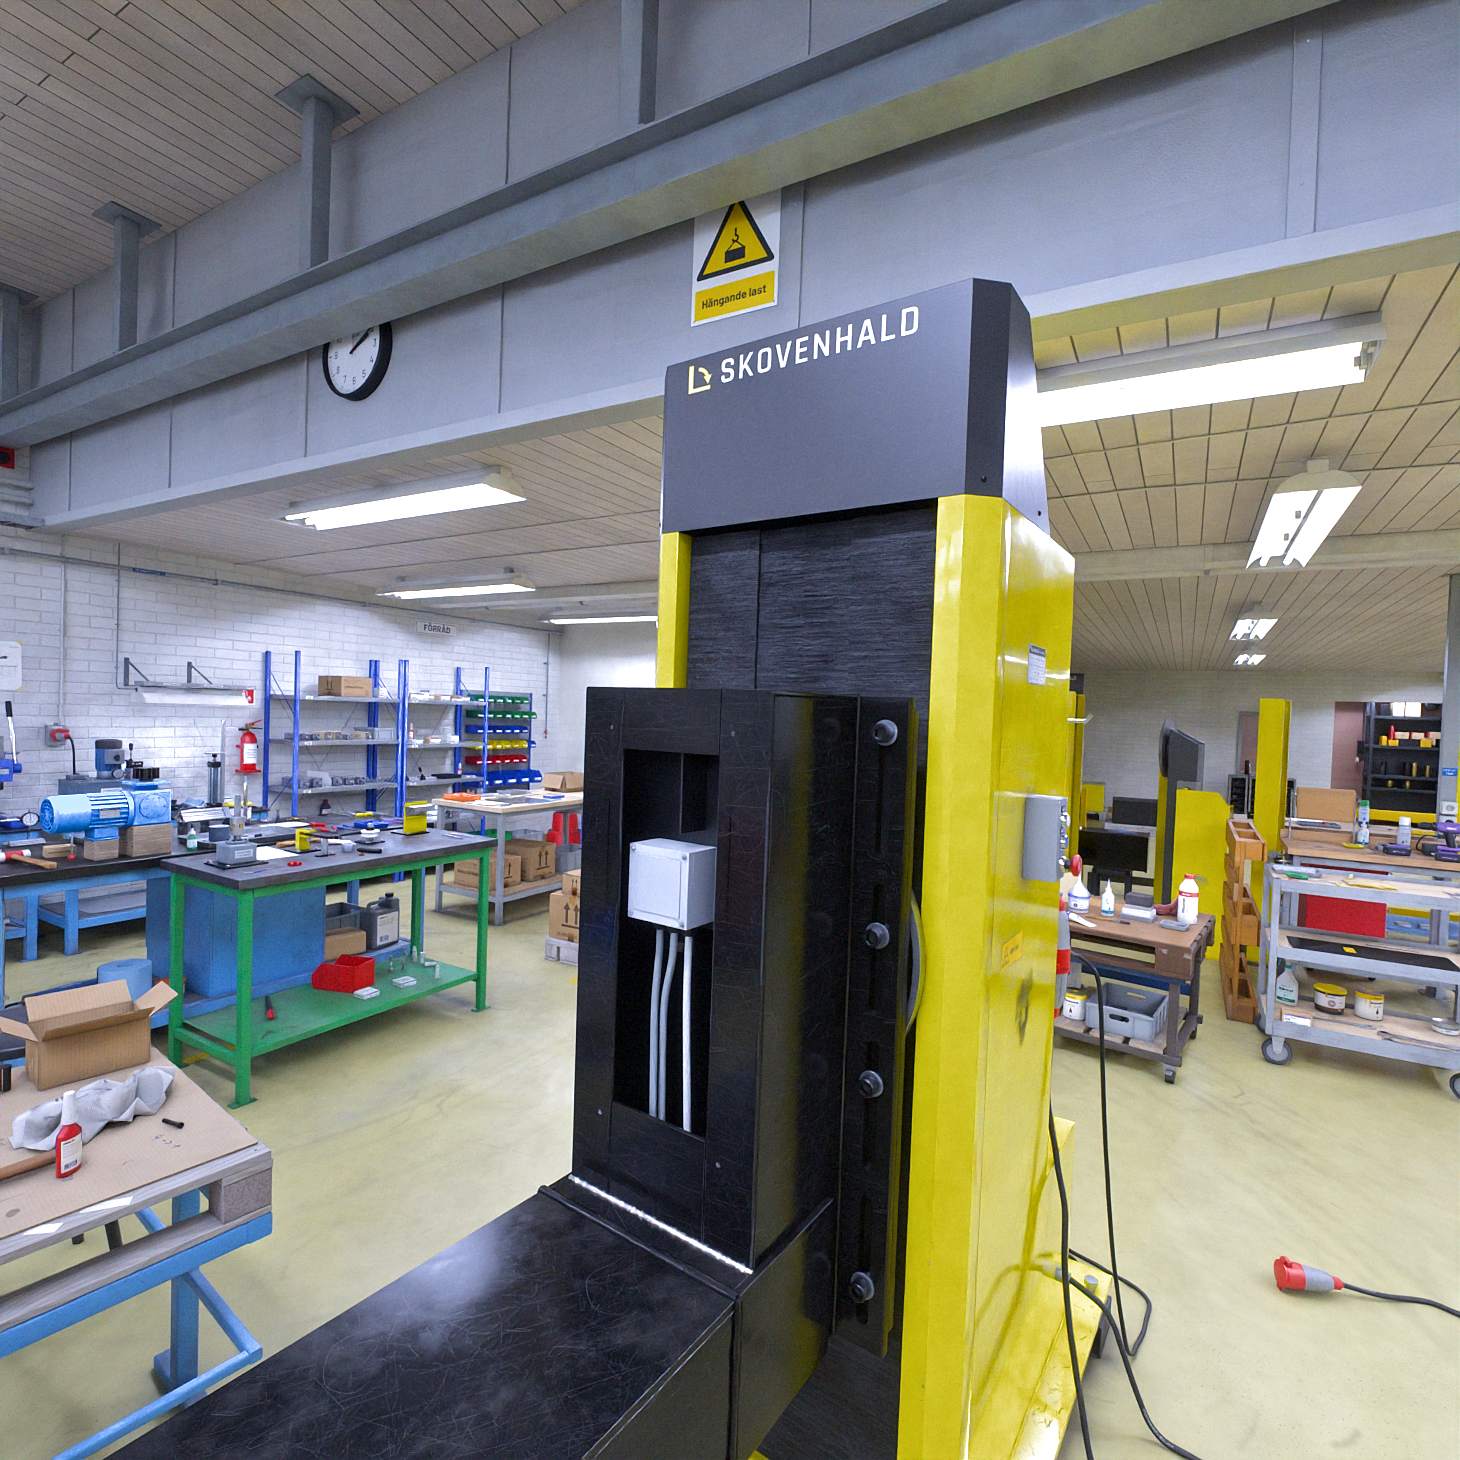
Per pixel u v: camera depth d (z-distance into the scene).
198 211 3.850
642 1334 0.957
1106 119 1.833
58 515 4.673
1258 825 5.332
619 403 2.539
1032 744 1.460
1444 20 1.528
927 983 1.268
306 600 6.529
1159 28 1.627
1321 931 4.057
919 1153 1.276
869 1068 1.266
